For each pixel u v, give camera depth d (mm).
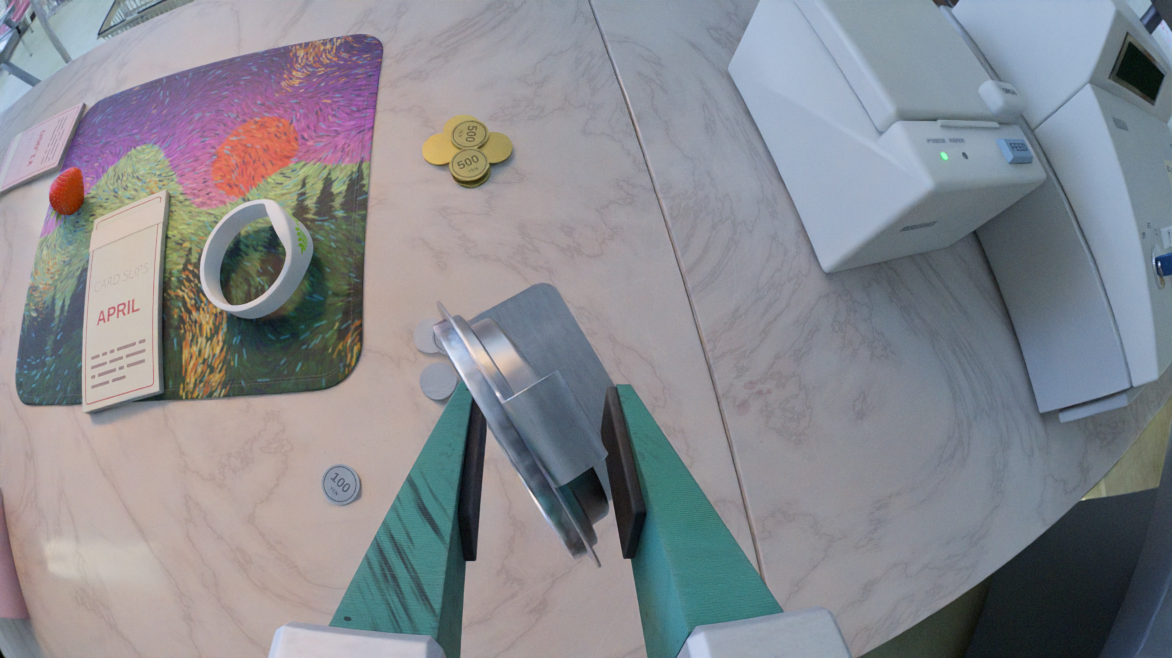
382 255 287
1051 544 909
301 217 286
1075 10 197
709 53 378
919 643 1073
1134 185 209
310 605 218
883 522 271
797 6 273
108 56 317
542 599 237
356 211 292
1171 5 149
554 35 363
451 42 349
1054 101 247
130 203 273
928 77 238
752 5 413
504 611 232
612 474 88
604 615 238
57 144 273
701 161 338
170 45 325
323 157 302
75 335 237
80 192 254
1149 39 184
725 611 52
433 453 74
